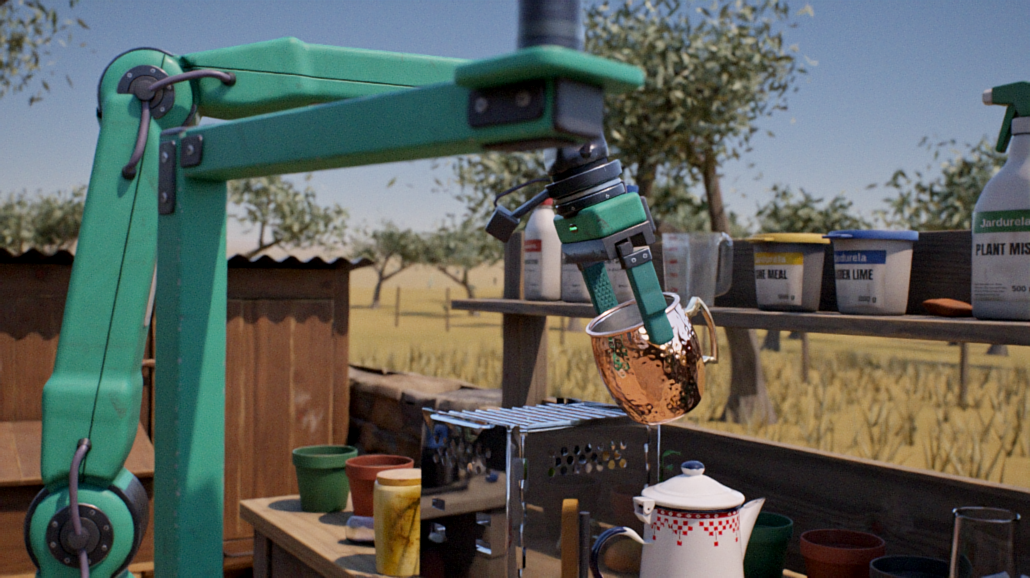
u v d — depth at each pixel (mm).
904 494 1320
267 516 1690
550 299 1881
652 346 879
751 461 1555
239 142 556
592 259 894
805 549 1219
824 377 13000
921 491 1298
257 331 2959
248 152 550
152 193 773
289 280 3030
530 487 1162
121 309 768
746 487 1563
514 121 412
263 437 2972
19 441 2518
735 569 1000
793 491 1483
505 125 418
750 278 1561
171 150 599
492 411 1336
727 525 995
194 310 602
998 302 1092
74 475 743
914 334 1113
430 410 1276
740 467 1575
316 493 1712
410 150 462
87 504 758
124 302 768
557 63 383
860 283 1236
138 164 770
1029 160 1074
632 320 968
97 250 763
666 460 1724
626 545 1253
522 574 1156
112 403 761
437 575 1258
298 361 3027
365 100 482
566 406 1437
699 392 910
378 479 1374
